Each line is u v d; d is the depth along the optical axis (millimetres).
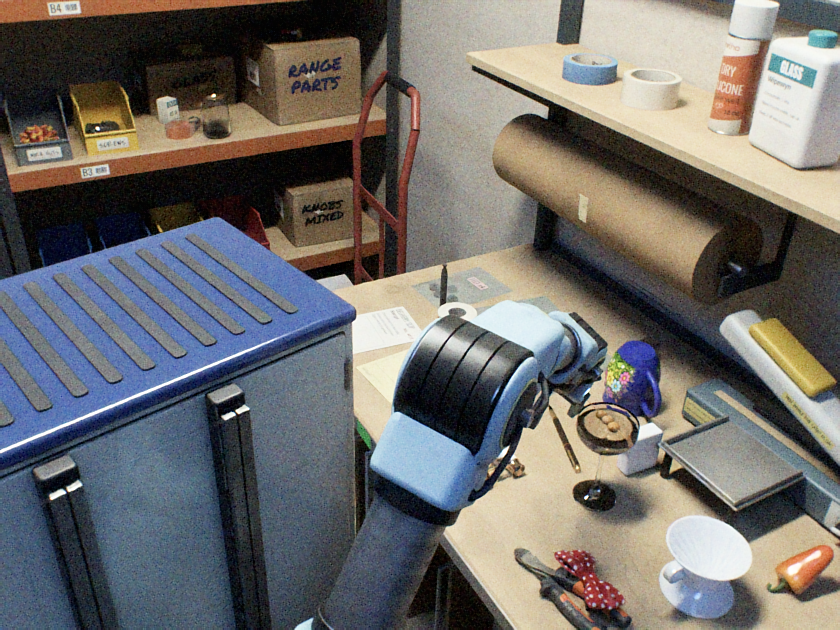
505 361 627
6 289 764
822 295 1439
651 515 1308
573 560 1174
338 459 824
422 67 2507
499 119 2203
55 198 2872
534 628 1120
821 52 1135
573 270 2012
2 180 2180
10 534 602
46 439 591
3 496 586
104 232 2709
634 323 1807
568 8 1784
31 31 2593
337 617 657
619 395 1506
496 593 1169
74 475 595
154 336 699
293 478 788
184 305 748
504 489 1350
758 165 1214
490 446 631
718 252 1366
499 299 1881
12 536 604
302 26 2726
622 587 1184
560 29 1821
